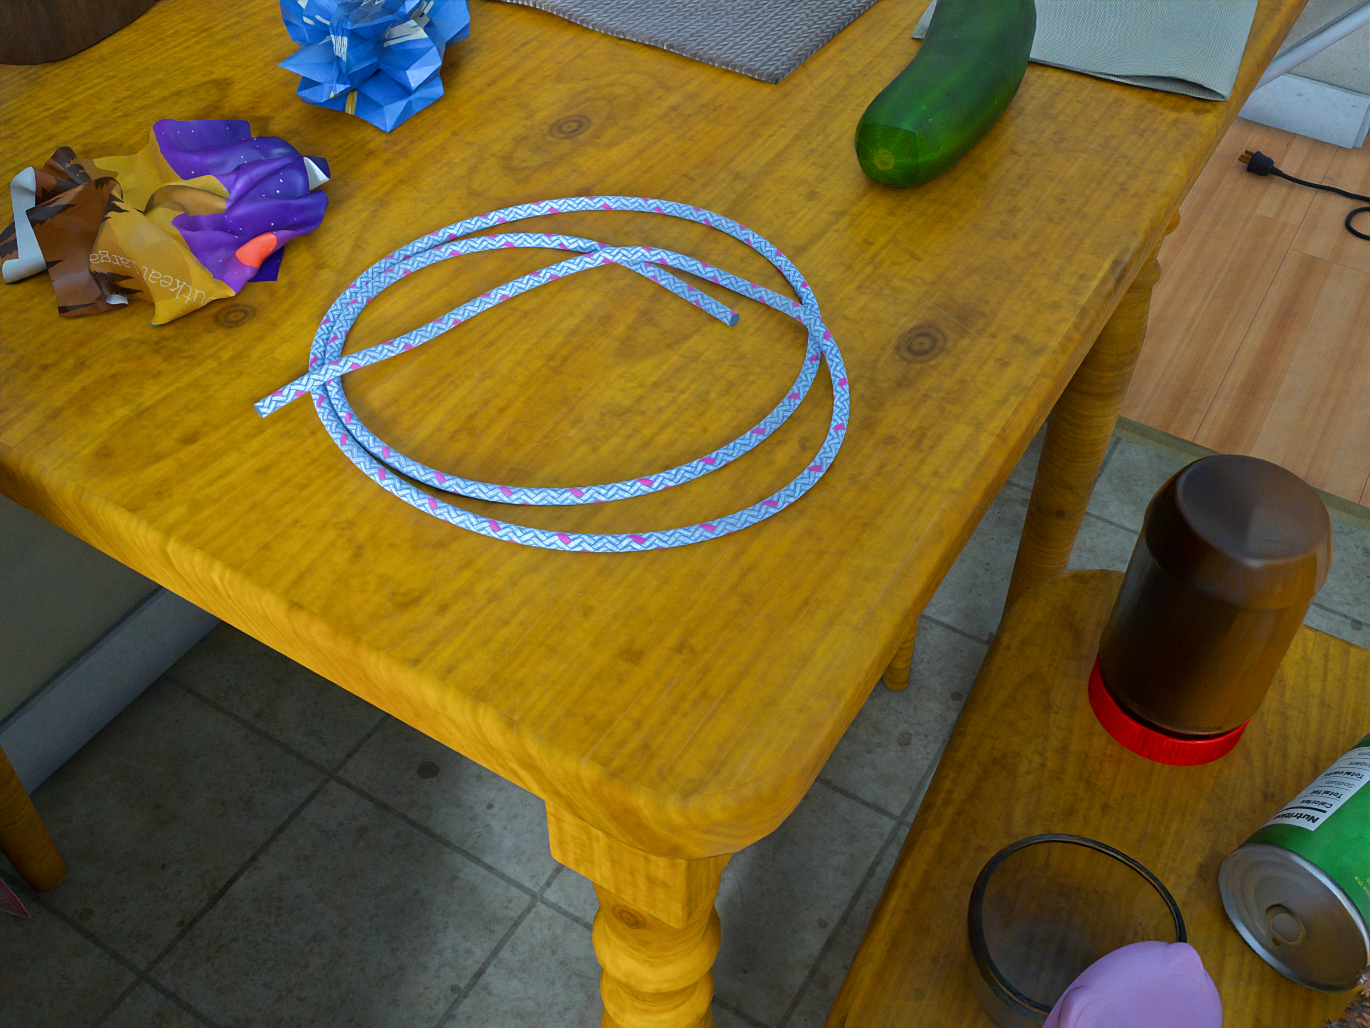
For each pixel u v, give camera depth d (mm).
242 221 504
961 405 452
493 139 571
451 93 599
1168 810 678
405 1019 1057
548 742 355
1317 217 1890
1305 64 1998
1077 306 492
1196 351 1669
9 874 1140
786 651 377
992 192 546
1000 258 513
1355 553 1427
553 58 623
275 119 581
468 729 364
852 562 401
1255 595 601
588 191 542
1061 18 651
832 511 416
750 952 1102
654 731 357
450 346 471
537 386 456
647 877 448
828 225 527
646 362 466
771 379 460
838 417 439
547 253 511
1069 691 731
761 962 1096
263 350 468
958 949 624
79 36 618
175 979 1077
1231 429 1566
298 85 603
